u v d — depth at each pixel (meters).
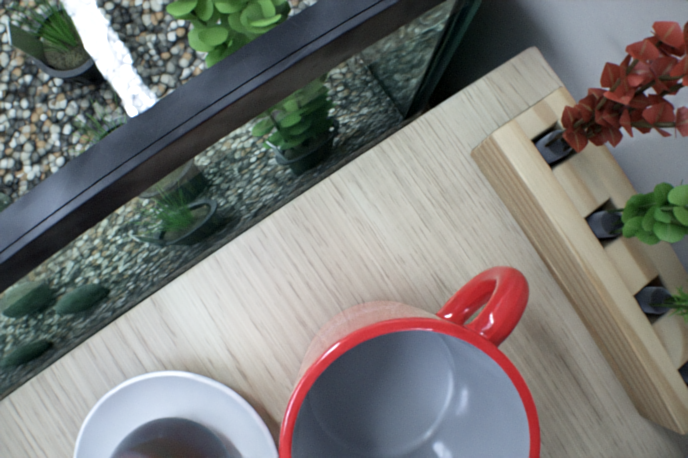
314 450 0.182
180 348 0.227
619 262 0.200
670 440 0.230
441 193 0.236
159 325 0.227
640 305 0.203
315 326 0.229
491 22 0.304
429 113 0.240
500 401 0.161
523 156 0.202
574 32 0.242
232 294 0.229
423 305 0.232
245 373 0.227
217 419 0.217
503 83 0.242
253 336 0.228
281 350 0.228
